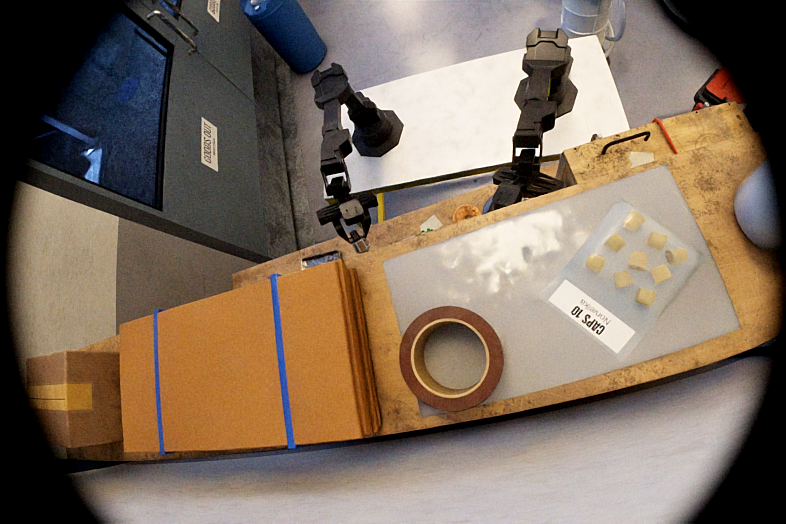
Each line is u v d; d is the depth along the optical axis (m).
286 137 2.555
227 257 1.448
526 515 0.221
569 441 0.358
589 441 0.339
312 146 2.456
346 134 0.776
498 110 1.176
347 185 0.764
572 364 0.352
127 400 0.466
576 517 0.199
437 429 0.606
